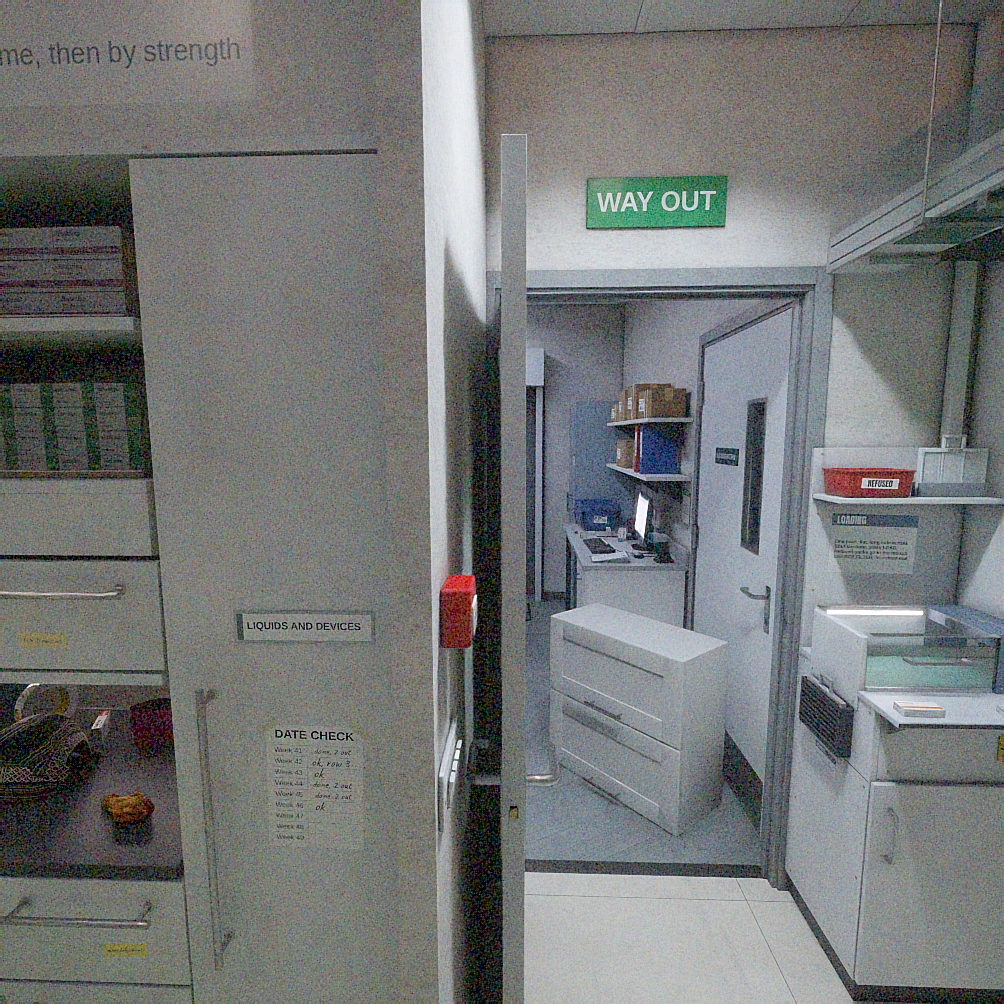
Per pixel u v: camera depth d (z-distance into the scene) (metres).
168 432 0.810
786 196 1.802
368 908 0.892
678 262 1.839
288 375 0.793
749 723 2.443
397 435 0.713
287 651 0.844
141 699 1.405
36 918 0.877
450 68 0.921
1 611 0.851
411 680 0.753
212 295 0.784
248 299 0.783
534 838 2.361
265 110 0.761
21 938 0.923
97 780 1.121
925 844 1.569
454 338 0.983
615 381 5.498
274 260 0.775
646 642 2.482
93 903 0.910
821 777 1.820
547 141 1.809
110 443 0.864
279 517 0.819
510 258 0.891
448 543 0.908
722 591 2.773
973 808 1.551
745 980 1.744
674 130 1.790
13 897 0.914
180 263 0.780
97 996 0.931
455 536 1.005
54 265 0.836
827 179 1.791
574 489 4.966
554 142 1.808
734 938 1.890
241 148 0.758
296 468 0.809
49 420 0.865
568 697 2.802
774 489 2.207
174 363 0.797
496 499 1.957
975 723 1.434
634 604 3.365
